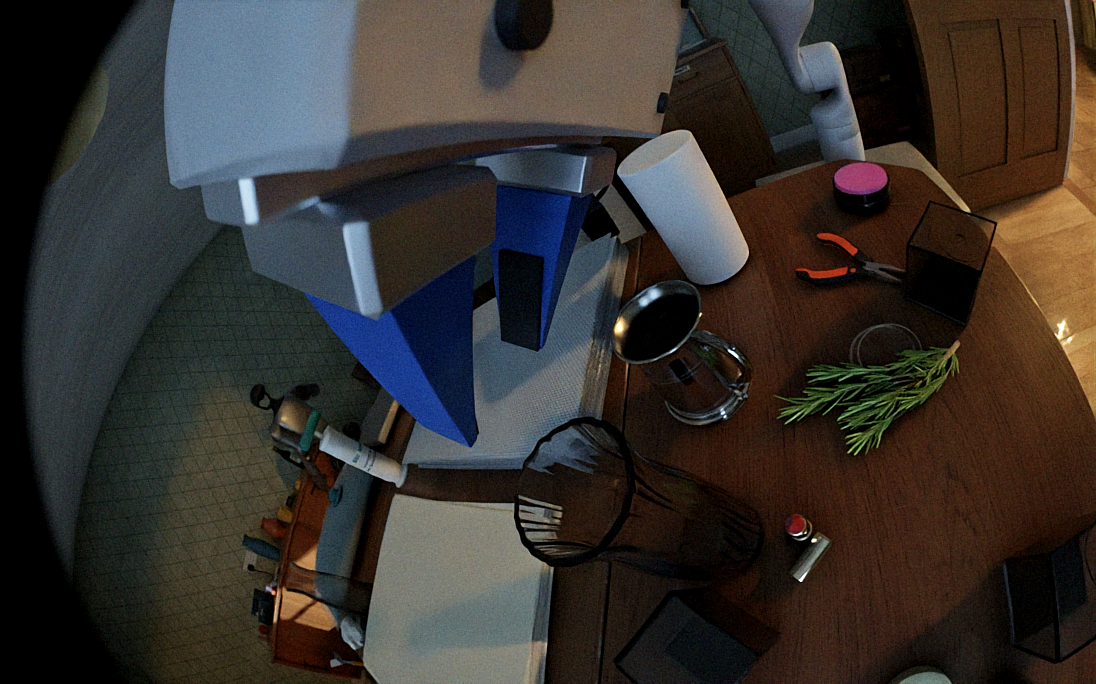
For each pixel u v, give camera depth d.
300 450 1.151
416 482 0.612
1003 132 0.607
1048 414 0.145
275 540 1.213
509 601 0.307
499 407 0.487
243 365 1.336
